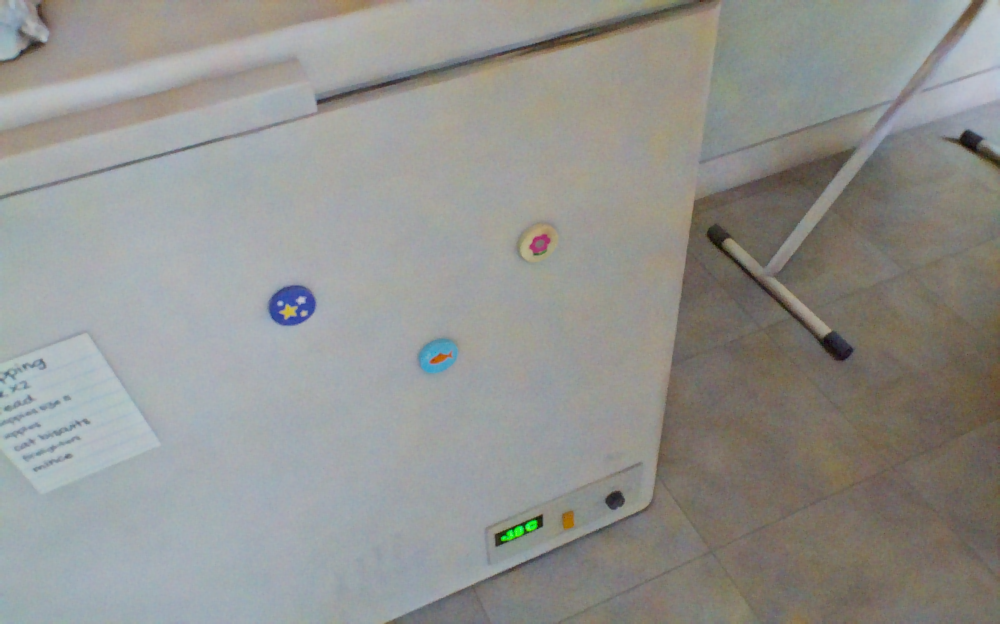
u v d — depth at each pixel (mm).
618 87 741
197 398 761
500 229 787
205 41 584
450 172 722
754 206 1804
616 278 900
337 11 608
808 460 1358
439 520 1047
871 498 1306
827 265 1670
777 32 1638
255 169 644
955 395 1438
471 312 840
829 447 1374
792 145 1844
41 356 666
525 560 1204
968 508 1288
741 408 1434
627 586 1220
